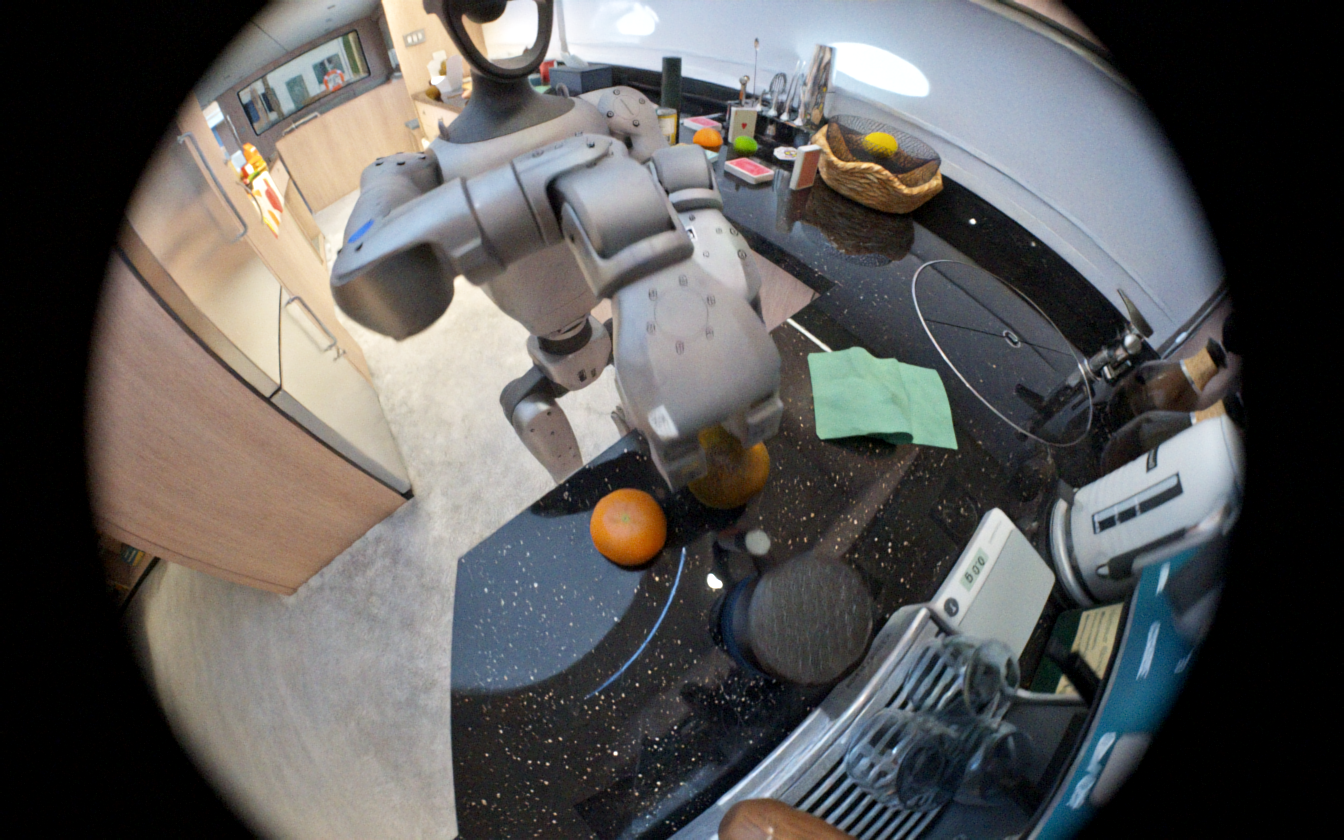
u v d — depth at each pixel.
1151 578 0.071
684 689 0.264
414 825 0.668
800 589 0.212
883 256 0.555
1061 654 0.125
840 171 0.599
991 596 0.270
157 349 0.337
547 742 0.237
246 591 0.976
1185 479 0.144
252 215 0.748
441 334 1.655
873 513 0.338
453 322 1.689
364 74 3.643
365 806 0.664
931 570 0.307
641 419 0.184
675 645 0.282
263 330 0.644
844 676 0.185
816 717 0.207
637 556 0.280
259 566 0.822
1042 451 0.372
